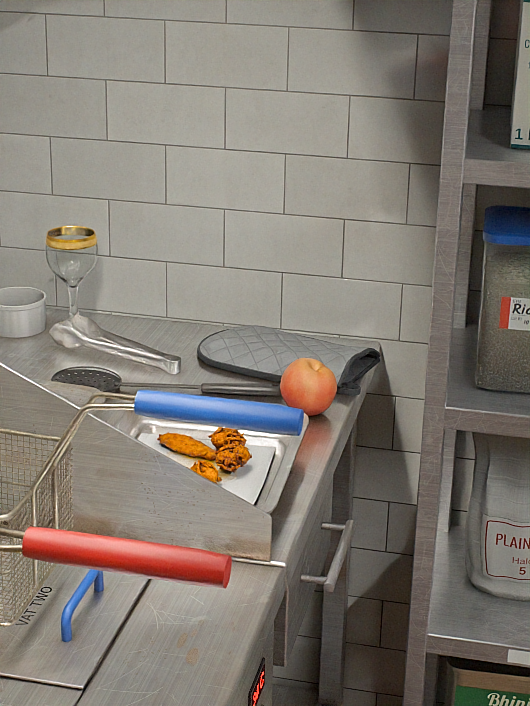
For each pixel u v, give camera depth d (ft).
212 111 7.031
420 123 6.806
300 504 5.525
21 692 4.312
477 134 6.059
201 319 7.483
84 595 4.825
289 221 7.156
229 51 6.894
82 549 3.441
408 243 7.050
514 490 6.635
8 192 7.468
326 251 7.170
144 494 5.113
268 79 6.901
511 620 6.643
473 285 7.053
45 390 5.046
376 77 6.772
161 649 4.550
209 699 4.299
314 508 5.598
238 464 5.681
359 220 7.066
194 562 3.381
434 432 6.116
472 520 6.745
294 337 7.066
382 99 6.805
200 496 5.060
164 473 5.059
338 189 7.030
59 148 7.303
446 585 6.935
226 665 4.472
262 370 6.733
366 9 6.660
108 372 6.777
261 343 6.928
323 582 5.580
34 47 7.125
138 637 4.614
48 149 7.320
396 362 7.310
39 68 7.162
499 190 6.838
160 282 7.457
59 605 4.761
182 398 4.297
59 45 7.090
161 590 4.895
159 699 4.293
